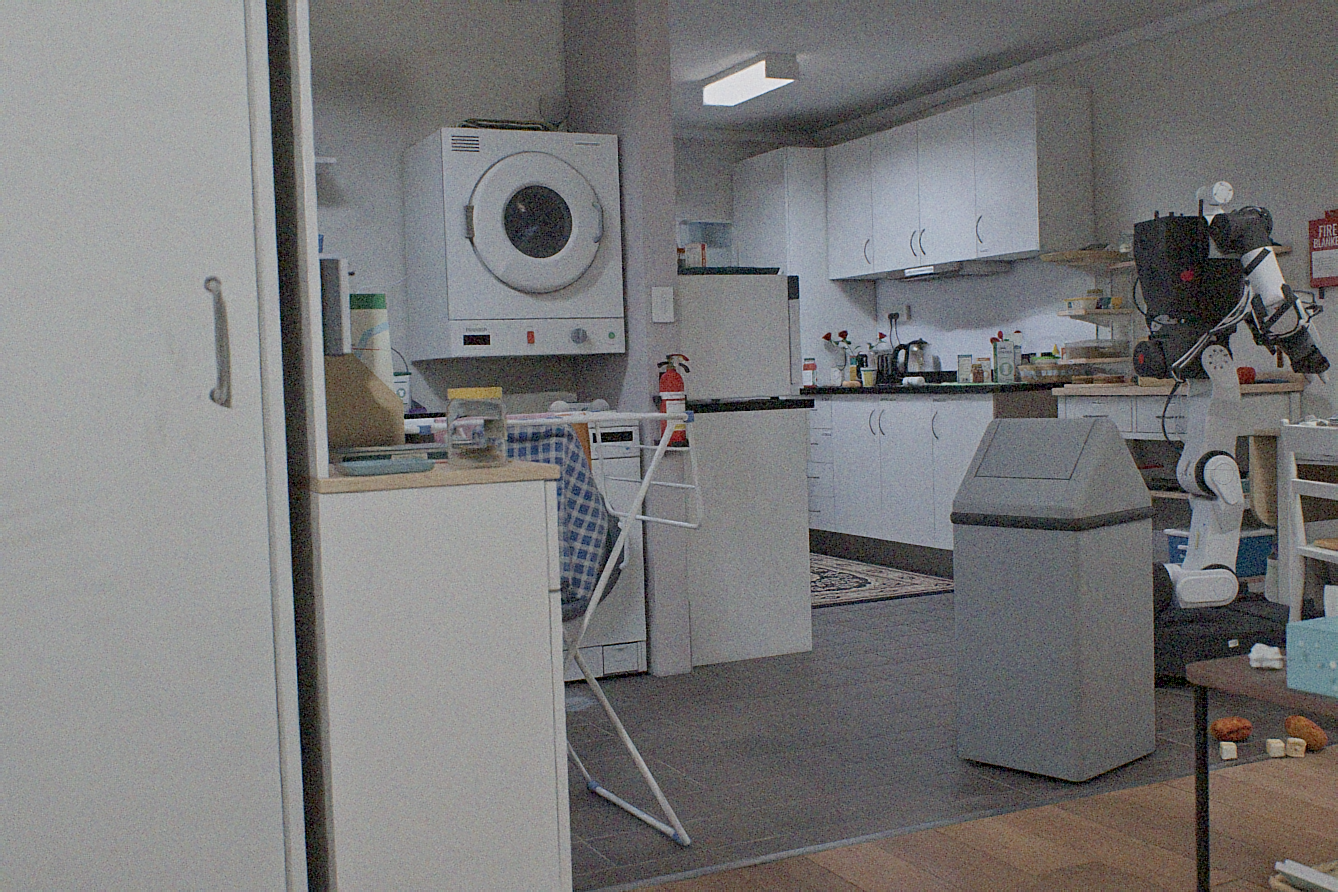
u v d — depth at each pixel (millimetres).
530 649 2037
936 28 5817
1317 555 3777
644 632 4606
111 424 1711
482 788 2012
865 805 3154
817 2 5345
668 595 4597
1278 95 5316
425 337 4652
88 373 1698
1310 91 5185
